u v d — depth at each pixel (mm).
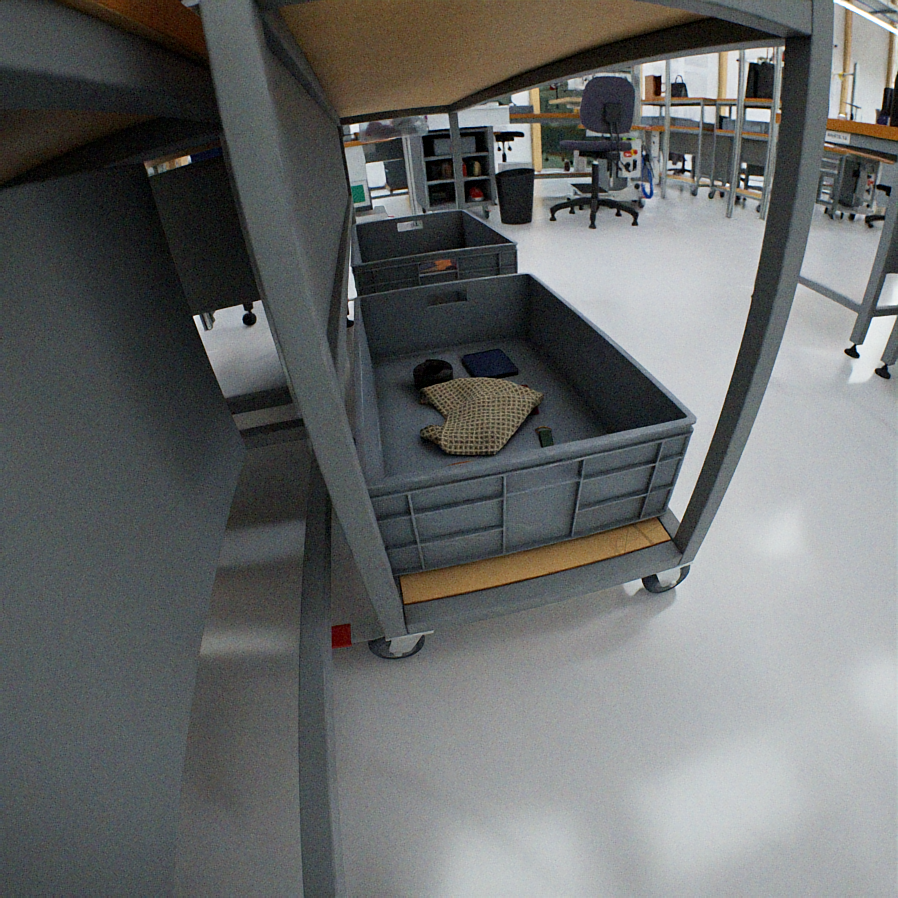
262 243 227
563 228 2644
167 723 226
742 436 396
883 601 497
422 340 992
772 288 303
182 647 276
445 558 539
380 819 405
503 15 303
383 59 458
